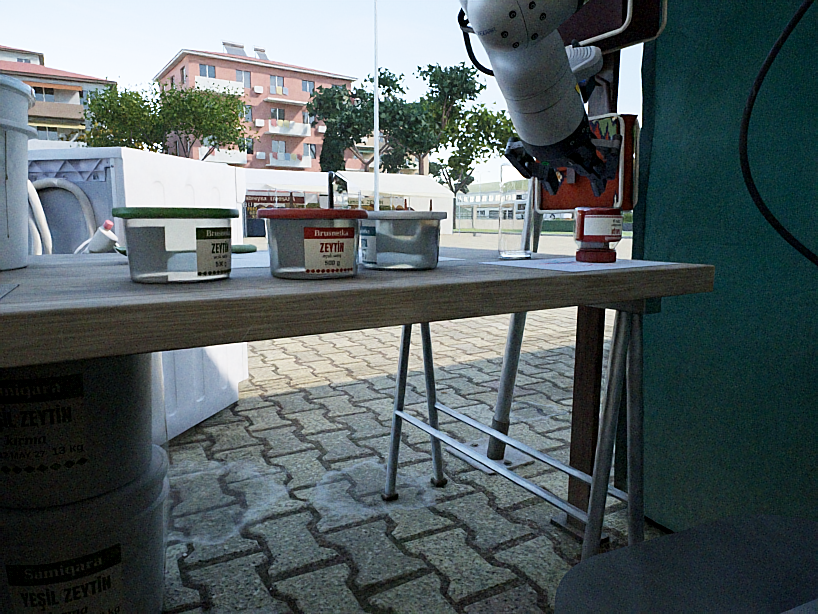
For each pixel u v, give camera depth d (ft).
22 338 1.290
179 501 4.556
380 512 4.387
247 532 4.108
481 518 4.288
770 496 3.392
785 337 3.292
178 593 3.421
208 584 3.497
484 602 3.343
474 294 1.972
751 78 3.271
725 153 3.426
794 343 3.261
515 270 2.400
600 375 3.846
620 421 4.262
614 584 1.978
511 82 1.733
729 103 3.385
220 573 3.606
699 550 2.185
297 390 7.503
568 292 2.221
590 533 2.856
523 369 8.605
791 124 3.172
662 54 3.782
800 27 3.066
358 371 8.451
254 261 2.815
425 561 3.760
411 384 7.818
